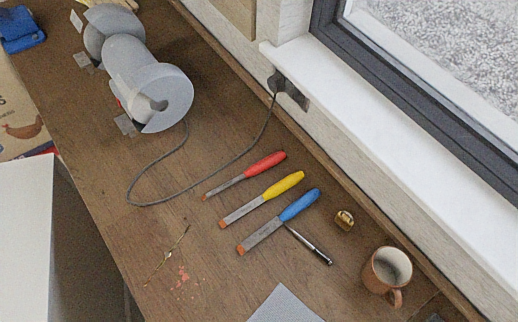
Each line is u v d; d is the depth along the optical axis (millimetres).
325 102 812
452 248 734
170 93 890
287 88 949
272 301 782
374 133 768
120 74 904
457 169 722
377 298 787
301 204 872
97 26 954
